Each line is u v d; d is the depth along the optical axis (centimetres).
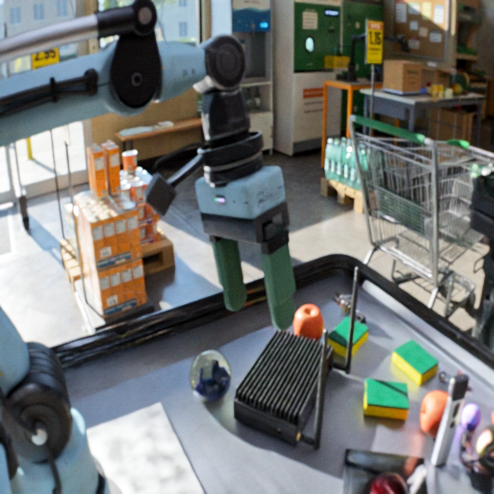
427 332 87.0
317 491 56.8
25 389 34.6
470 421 61.9
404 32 625.3
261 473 59.9
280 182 41.8
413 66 402.7
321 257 109.8
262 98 566.9
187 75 37.6
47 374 37.5
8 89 29.5
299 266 106.1
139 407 71.0
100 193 236.8
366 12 620.7
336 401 72.2
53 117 32.1
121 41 31.6
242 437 65.9
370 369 78.8
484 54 923.3
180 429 67.2
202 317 94.1
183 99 532.1
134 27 30.8
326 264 109.5
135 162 316.8
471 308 251.7
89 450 42.2
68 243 309.7
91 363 82.2
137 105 35.0
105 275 224.0
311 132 567.2
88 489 40.9
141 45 32.6
